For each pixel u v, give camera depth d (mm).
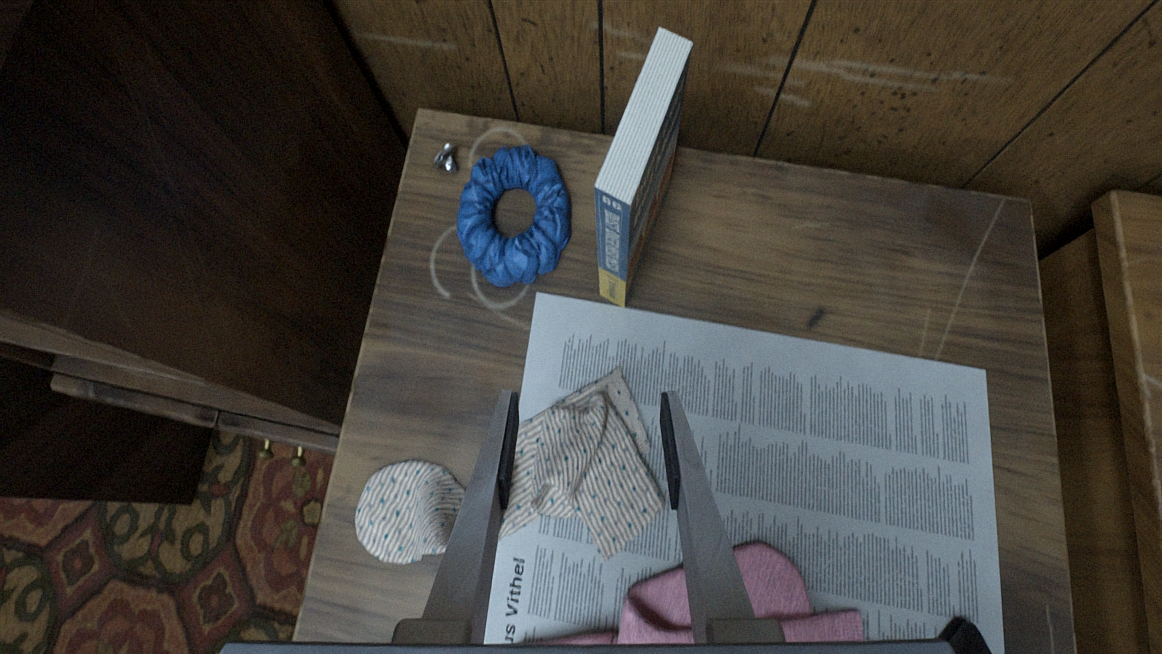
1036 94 453
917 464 453
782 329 490
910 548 435
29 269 272
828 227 516
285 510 1184
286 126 458
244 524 1179
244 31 401
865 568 433
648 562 441
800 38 454
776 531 443
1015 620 417
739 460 460
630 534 438
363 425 481
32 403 844
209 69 372
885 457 456
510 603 436
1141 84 424
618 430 460
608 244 403
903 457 455
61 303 289
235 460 1219
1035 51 418
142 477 1060
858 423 464
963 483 447
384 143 632
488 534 142
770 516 447
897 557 434
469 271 518
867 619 422
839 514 445
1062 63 422
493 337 499
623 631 408
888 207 519
